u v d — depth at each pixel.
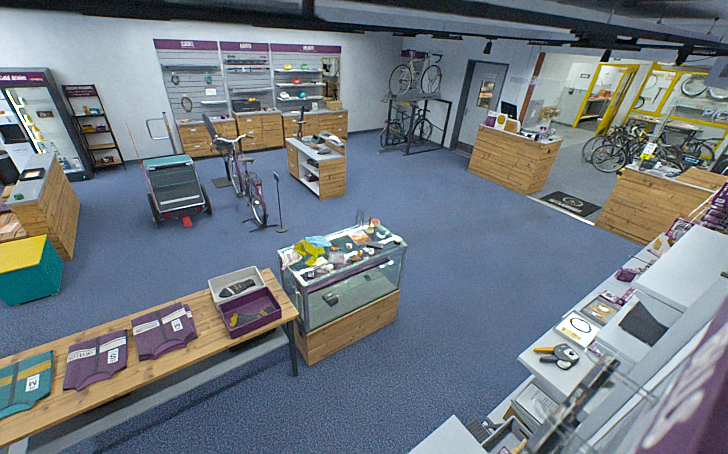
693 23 4.025
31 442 1.689
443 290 3.597
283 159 6.916
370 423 2.323
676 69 5.205
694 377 0.400
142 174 5.837
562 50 5.458
